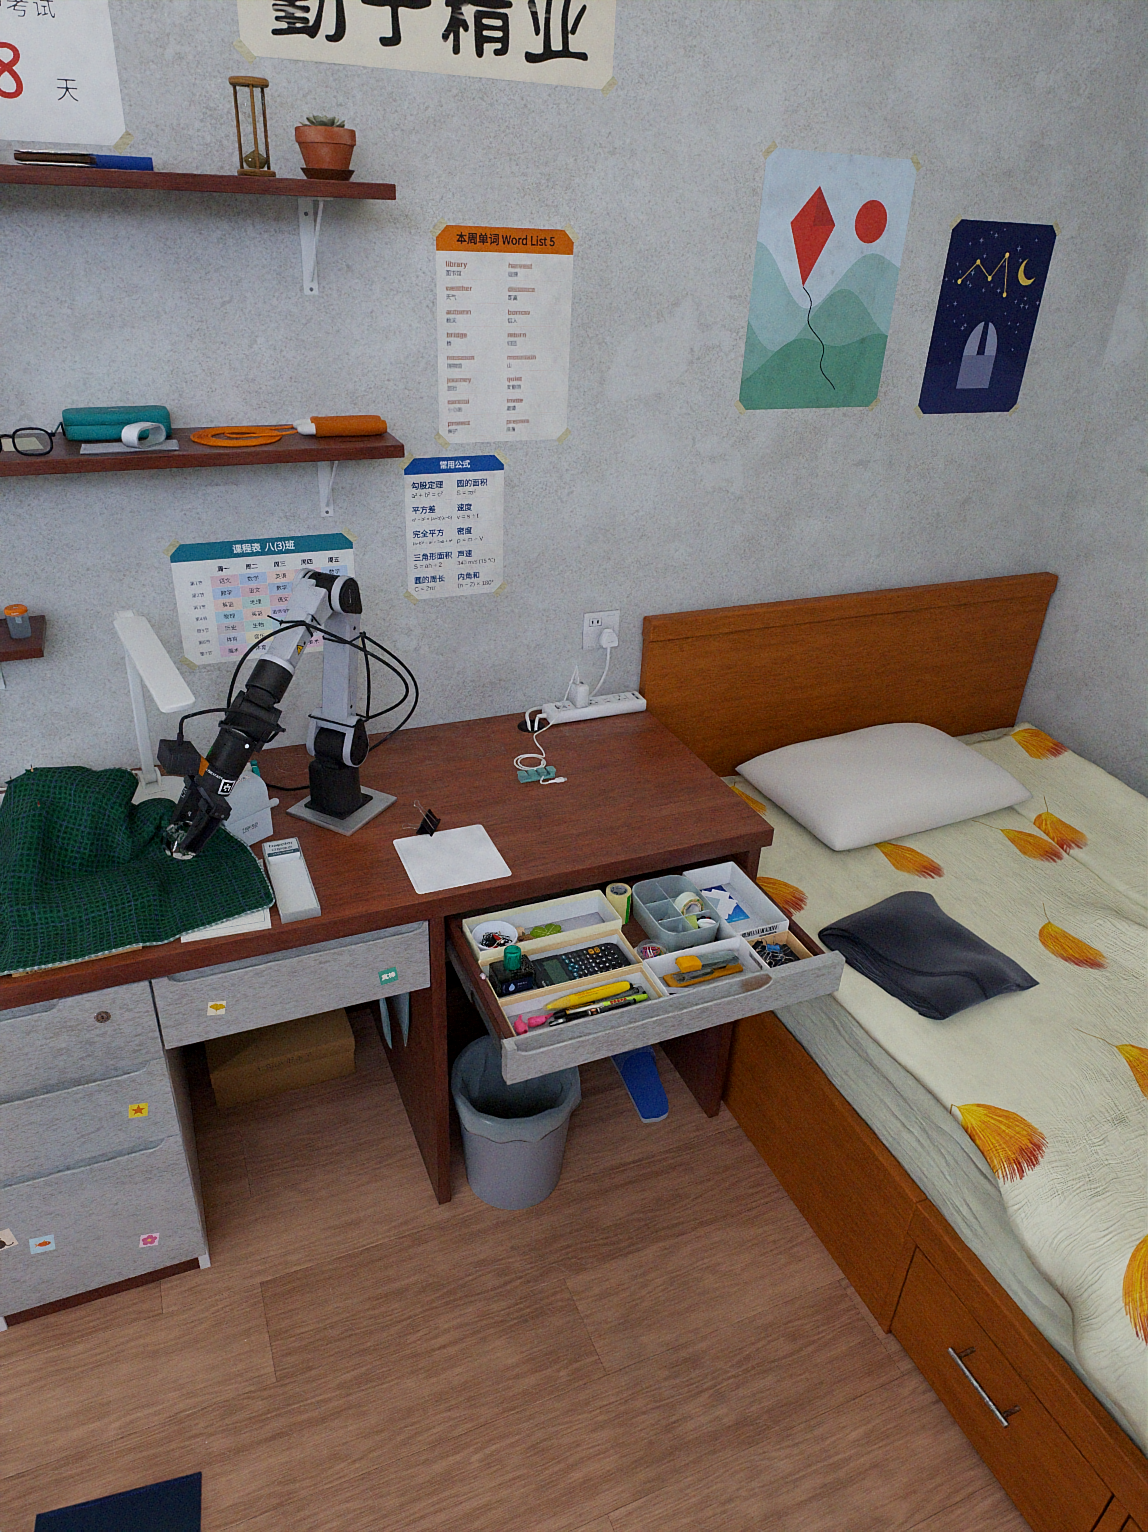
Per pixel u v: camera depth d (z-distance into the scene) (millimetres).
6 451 1511
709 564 2269
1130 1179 1438
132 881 1578
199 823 1500
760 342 2067
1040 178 2148
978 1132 1519
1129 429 2411
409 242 1724
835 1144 1844
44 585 1746
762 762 2332
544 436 1978
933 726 2727
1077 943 1918
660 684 2300
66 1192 1606
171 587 1832
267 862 1658
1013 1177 1458
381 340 1780
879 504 2380
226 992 1550
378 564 1966
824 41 1840
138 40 1457
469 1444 1597
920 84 1949
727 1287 1854
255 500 1820
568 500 2062
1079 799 2377
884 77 1915
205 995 1538
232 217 1606
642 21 1707
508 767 2011
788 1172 2020
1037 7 1969
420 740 2096
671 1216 1982
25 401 1610
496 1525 1498
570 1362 1720
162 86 1493
